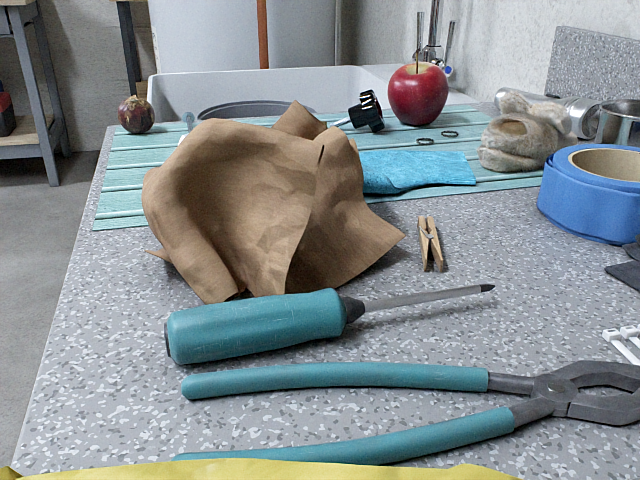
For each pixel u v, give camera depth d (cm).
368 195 52.5
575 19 80.7
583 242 44.6
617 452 26.3
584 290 38.4
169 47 147.9
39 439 26.9
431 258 42.2
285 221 34.9
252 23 139.2
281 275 34.0
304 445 25.1
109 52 326.5
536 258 42.3
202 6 137.9
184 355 30.3
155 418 28.0
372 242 40.8
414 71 70.9
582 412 27.6
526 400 29.2
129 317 35.5
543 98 72.1
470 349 32.8
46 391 29.7
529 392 29.0
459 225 47.2
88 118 339.4
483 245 44.1
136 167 58.8
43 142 285.6
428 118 70.8
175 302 37.0
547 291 38.3
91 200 51.6
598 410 27.3
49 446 26.5
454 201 51.6
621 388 30.0
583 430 27.4
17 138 287.4
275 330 31.2
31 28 312.2
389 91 70.6
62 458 25.9
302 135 46.9
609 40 72.0
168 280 39.4
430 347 32.9
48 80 316.6
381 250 40.5
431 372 29.3
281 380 29.2
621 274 39.8
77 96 332.6
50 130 305.4
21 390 162.3
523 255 42.7
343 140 41.0
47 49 309.9
